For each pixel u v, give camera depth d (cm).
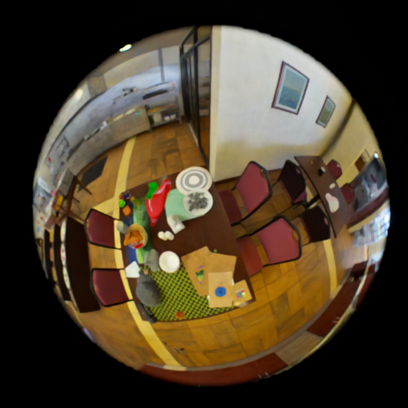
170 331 92.5
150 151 230.2
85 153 183.2
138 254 75.8
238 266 75.1
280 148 148.9
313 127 107.5
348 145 84.8
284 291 119.9
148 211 90.6
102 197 181.2
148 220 87.7
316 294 104.2
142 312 50.1
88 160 210.7
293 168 100.3
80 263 92.2
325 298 92.3
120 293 68.0
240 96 70.2
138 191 98.9
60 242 61.5
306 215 105.3
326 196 100.3
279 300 114.2
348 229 146.8
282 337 73.8
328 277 113.5
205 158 200.1
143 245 73.8
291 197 124.4
